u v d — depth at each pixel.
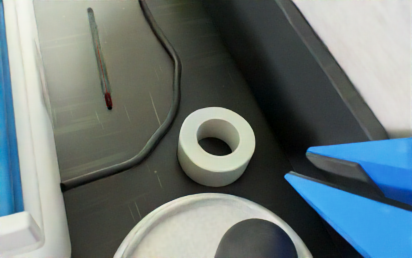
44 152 0.216
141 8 0.373
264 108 0.317
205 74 0.337
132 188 0.269
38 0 0.360
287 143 0.294
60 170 0.269
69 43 0.335
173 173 0.280
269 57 0.290
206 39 0.362
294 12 0.259
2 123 0.148
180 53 0.347
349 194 0.124
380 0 0.198
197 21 0.374
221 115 0.283
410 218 0.100
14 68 0.176
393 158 0.122
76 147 0.280
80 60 0.326
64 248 0.201
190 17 0.376
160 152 0.288
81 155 0.277
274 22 0.272
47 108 0.252
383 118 0.215
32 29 0.275
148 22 0.364
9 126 0.154
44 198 0.198
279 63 0.278
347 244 0.251
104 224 0.252
